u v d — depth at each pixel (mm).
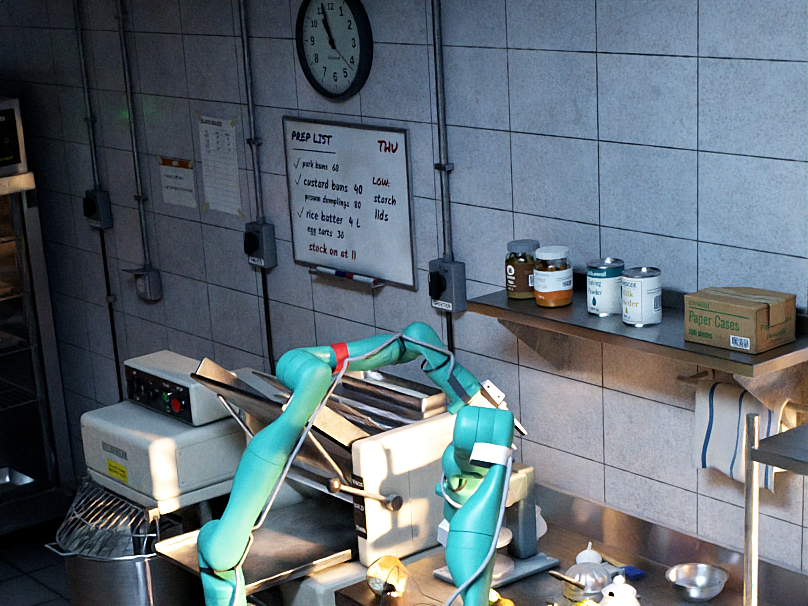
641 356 4087
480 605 3144
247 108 5231
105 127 6021
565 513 4435
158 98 5662
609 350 4174
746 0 3554
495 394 3880
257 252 5315
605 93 3959
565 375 4332
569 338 4283
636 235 3996
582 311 3997
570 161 4115
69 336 6716
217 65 5309
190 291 5821
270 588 4558
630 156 3945
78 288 6537
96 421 5164
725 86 3659
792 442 3279
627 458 4221
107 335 6436
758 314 3529
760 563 3904
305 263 5165
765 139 3607
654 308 3815
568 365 4306
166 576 5025
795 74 3499
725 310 3578
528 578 4191
